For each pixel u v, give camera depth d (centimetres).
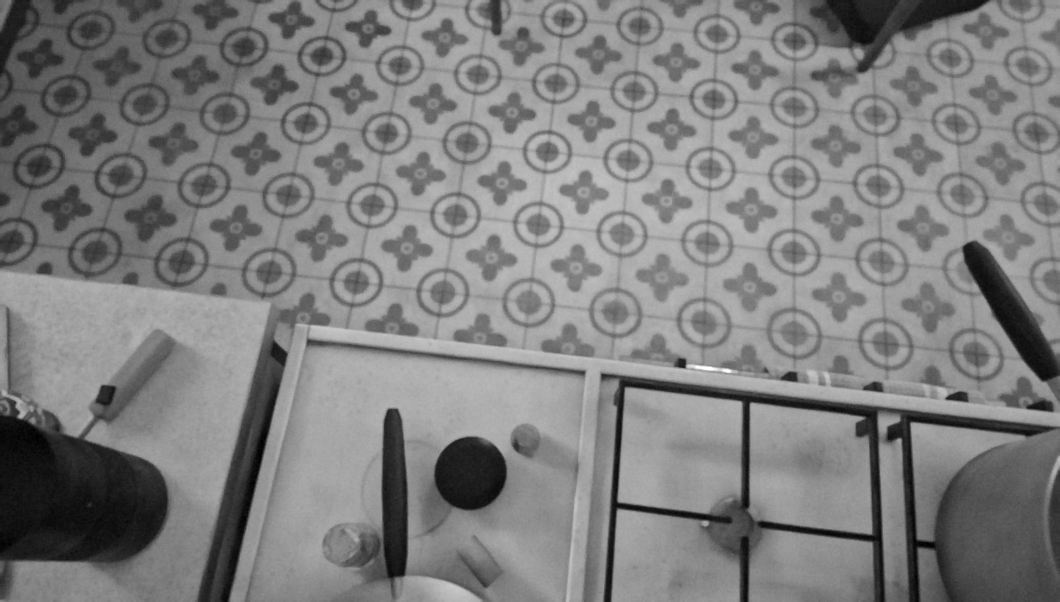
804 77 195.6
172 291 80.2
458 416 79.1
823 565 74.6
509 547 74.7
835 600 73.5
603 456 77.9
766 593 73.7
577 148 187.7
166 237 177.8
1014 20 202.7
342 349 81.4
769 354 170.2
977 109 193.0
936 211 182.9
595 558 74.5
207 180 183.1
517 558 74.4
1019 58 198.5
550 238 179.2
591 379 79.9
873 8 193.3
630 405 79.7
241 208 180.7
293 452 77.6
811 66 196.8
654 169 186.0
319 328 81.4
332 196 182.2
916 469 77.9
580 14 201.5
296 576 73.6
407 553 72.2
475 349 80.9
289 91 192.0
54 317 79.0
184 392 76.6
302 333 81.2
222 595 76.1
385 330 170.8
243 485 78.3
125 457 67.7
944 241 180.3
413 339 81.2
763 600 73.4
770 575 74.2
